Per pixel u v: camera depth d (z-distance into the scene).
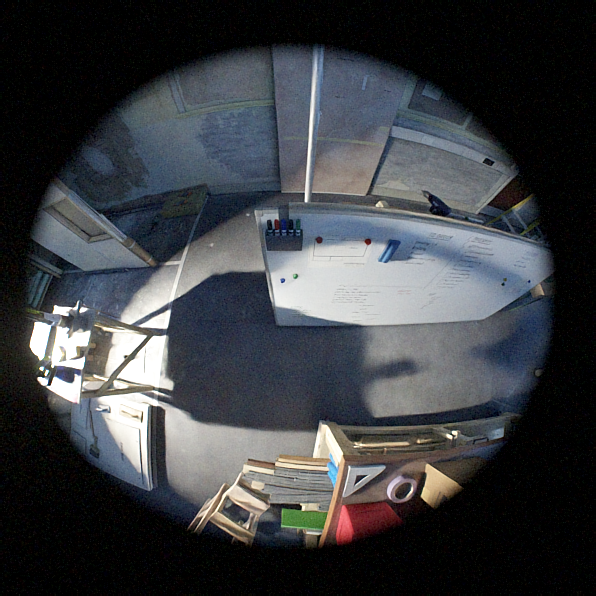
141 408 1.217
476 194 1.925
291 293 1.145
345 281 1.022
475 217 2.236
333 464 0.885
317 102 0.406
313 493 0.873
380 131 1.407
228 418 1.312
